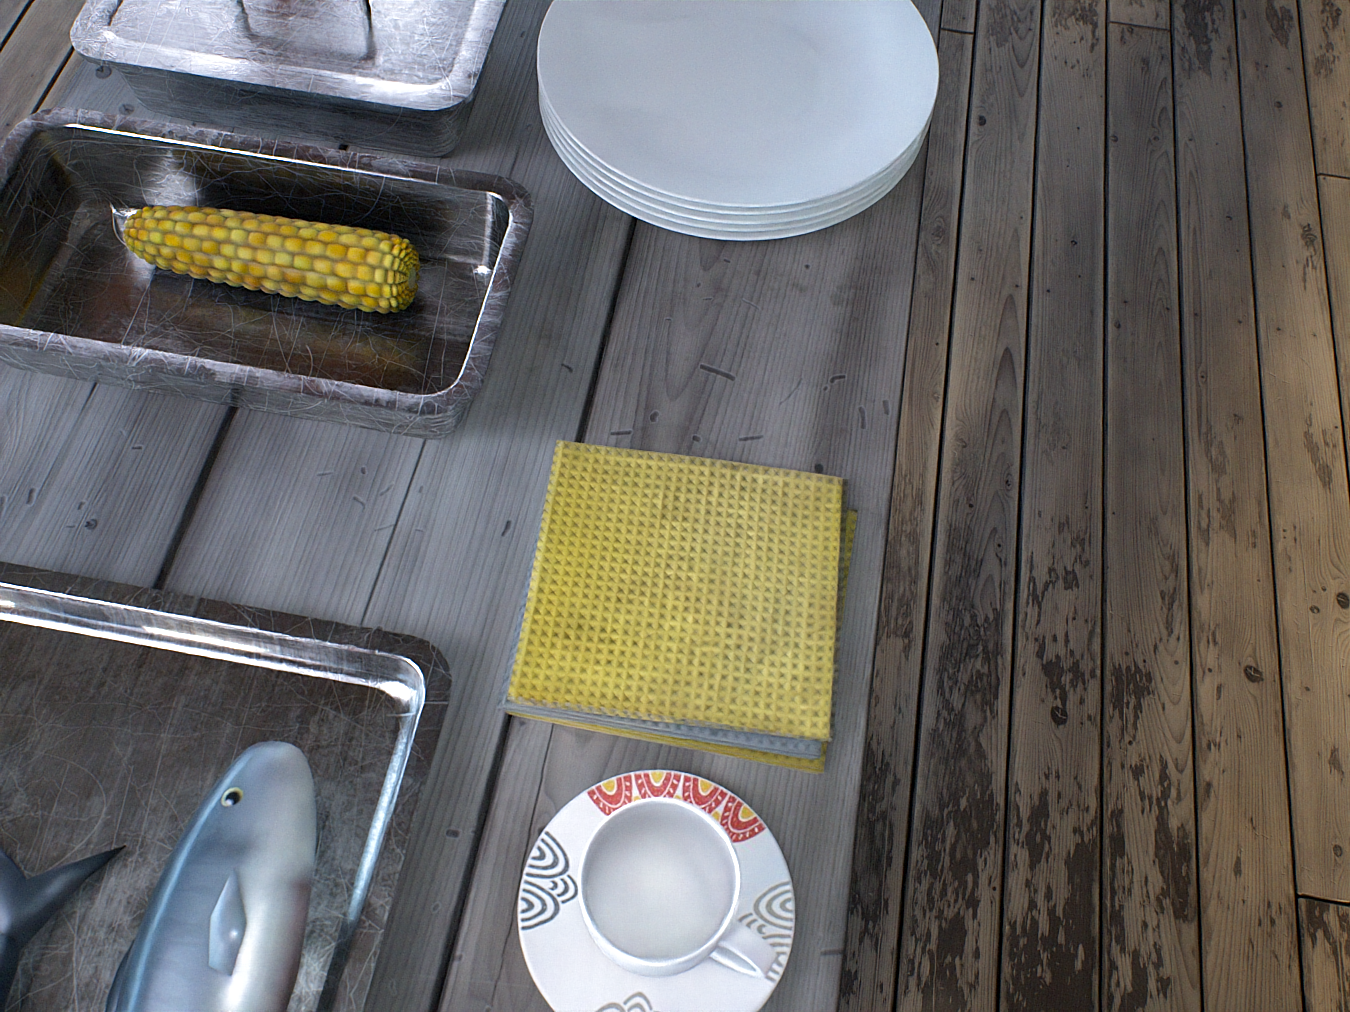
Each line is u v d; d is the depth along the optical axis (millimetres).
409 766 612
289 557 688
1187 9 2265
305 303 772
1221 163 2078
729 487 695
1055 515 1733
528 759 636
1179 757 1567
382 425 711
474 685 656
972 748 1563
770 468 701
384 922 575
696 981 578
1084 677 1615
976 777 1545
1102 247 1977
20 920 577
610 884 588
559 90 803
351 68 782
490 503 710
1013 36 2212
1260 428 1818
